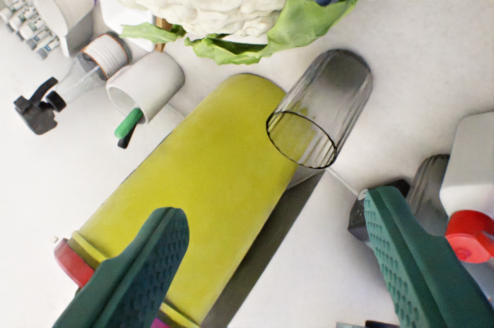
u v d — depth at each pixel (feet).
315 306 1.279
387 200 0.321
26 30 1.472
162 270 0.328
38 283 1.424
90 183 1.655
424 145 1.063
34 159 1.589
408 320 0.212
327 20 0.557
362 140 1.234
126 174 1.732
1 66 1.656
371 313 1.349
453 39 0.740
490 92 0.772
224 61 0.892
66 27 1.422
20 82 1.672
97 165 1.694
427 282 0.204
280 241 1.340
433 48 0.795
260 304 1.214
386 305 1.384
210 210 1.026
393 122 1.077
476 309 0.169
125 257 0.298
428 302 0.189
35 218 1.510
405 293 0.219
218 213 1.036
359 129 1.201
